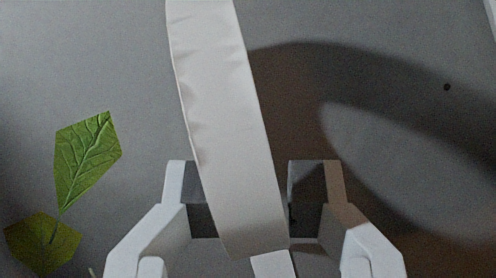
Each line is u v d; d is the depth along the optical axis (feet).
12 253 0.633
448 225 0.684
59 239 0.643
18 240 0.631
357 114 0.623
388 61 0.604
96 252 0.659
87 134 0.598
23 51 0.570
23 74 0.578
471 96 0.626
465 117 0.634
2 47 0.566
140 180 0.631
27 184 0.622
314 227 0.462
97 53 0.577
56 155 0.598
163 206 0.431
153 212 0.426
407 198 0.666
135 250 0.396
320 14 0.580
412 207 0.671
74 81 0.585
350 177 0.650
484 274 0.716
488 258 0.707
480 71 0.616
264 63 0.594
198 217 0.450
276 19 0.579
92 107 0.597
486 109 0.633
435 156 0.649
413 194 0.665
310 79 0.605
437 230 0.686
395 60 0.604
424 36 0.597
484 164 0.658
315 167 0.461
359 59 0.601
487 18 0.595
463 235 0.691
